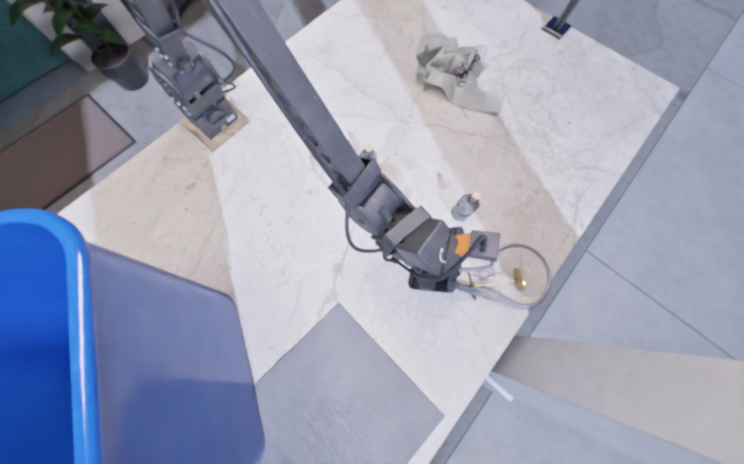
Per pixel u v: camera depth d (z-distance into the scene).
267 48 0.266
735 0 1.894
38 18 1.347
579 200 0.653
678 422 0.384
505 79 0.759
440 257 0.382
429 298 0.580
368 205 0.394
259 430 0.482
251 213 0.630
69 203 1.373
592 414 0.511
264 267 0.594
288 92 0.288
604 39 1.765
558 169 0.677
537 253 0.606
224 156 0.673
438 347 0.551
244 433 0.426
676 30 1.799
